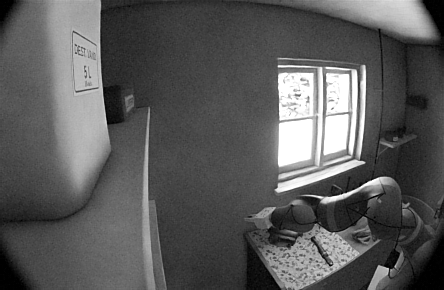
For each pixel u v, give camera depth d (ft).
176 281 4.161
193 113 3.344
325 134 4.489
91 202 0.512
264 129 3.768
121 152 0.909
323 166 4.718
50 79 0.362
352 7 2.747
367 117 4.583
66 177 0.422
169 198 3.586
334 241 3.536
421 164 4.740
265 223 3.114
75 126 0.478
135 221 0.441
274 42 3.414
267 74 3.526
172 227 3.750
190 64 3.137
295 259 3.322
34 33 0.297
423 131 4.595
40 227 0.375
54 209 0.397
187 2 2.856
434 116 4.083
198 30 3.029
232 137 3.631
